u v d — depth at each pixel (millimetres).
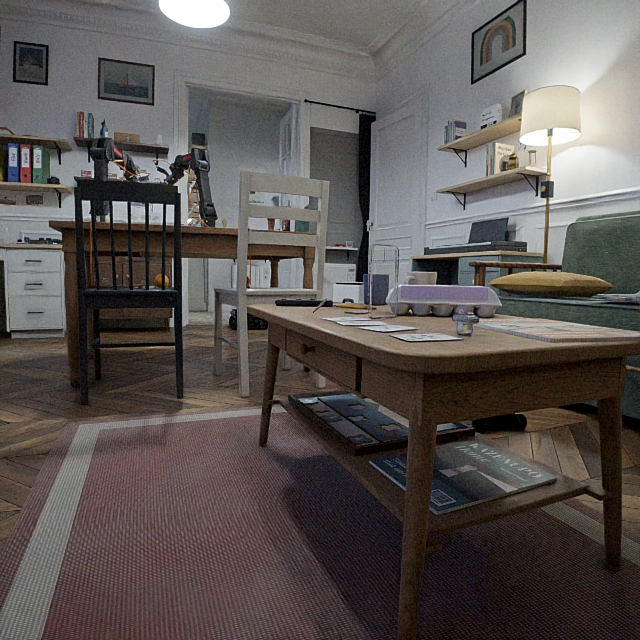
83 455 1201
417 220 4187
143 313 3759
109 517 894
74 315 1923
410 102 4243
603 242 2094
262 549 806
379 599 678
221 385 2045
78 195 1600
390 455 891
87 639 577
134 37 3899
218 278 6109
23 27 3561
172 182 2500
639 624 608
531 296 2140
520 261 2705
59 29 3668
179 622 620
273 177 1816
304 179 1882
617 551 734
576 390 675
